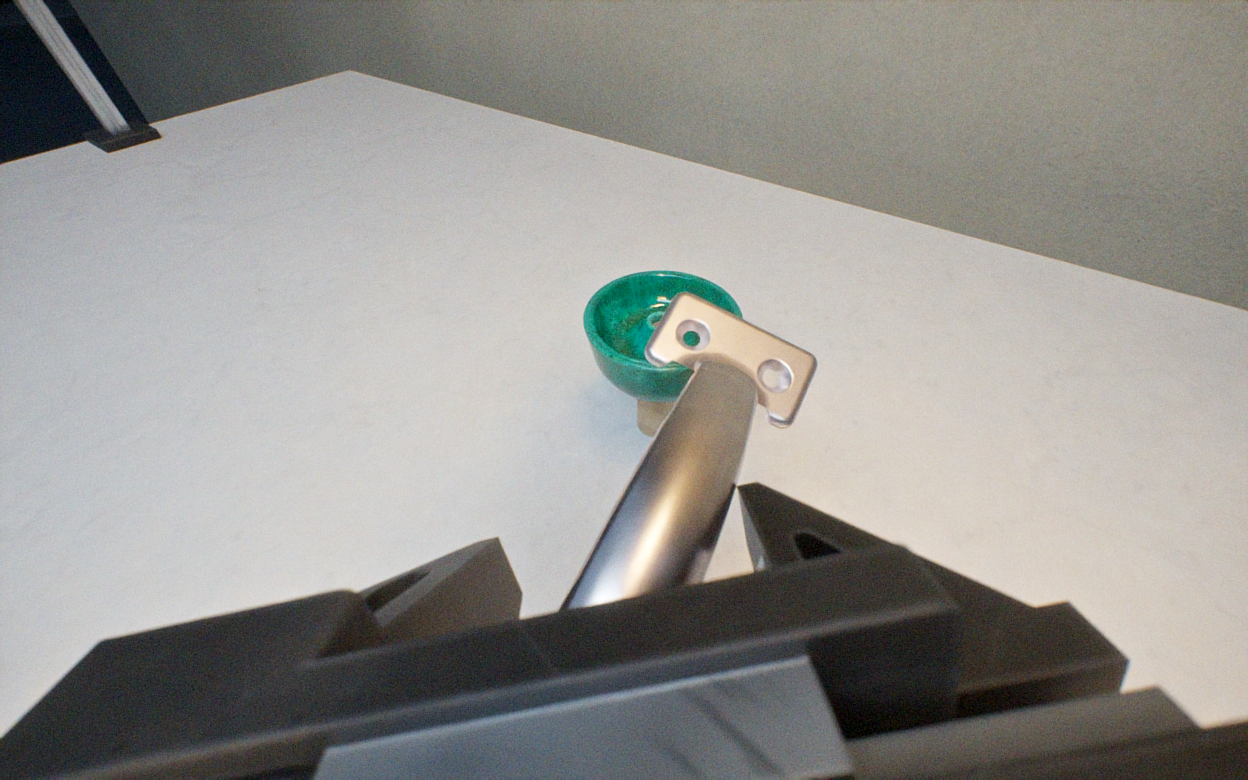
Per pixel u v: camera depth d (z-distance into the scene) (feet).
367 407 1.022
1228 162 1.394
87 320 1.232
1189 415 0.981
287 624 0.170
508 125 2.117
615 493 0.876
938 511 0.844
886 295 1.262
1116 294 1.253
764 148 2.103
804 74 1.856
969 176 1.755
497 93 2.756
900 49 1.654
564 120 2.607
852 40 1.713
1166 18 1.307
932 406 1.005
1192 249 1.542
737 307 0.798
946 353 1.112
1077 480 0.882
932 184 1.833
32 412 1.024
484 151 1.928
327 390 1.057
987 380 1.053
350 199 1.663
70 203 1.668
